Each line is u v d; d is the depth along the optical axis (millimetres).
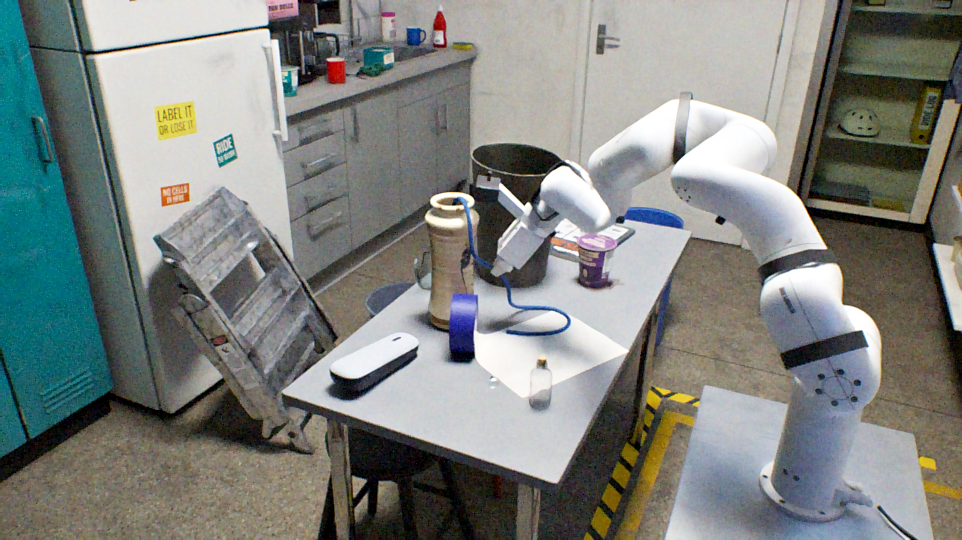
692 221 3864
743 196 923
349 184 3181
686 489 1104
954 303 2355
